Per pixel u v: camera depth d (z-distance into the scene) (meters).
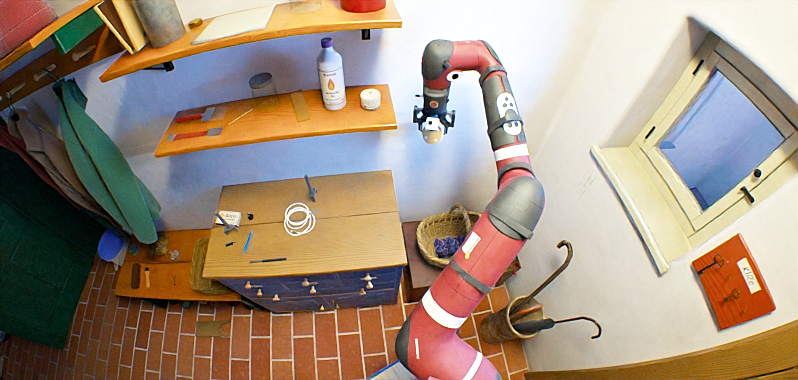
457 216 1.464
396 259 0.990
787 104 0.276
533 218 0.463
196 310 1.514
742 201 0.446
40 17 0.257
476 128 1.123
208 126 0.732
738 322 0.330
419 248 1.378
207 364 1.310
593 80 0.864
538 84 0.962
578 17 0.729
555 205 1.205
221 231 1.007
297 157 1.100
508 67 0.888
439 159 1.255
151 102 0.726
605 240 0.885
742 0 0.263
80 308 1.290
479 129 1.130
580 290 1.024
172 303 1.486
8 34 0.195
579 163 1.015
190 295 1.174
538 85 0.966
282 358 1.413
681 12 0.443
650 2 0.531
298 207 1.098
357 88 0.856
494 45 0.811
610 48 0.745
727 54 0.428
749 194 0.414
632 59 0.665
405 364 0.531
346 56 0.781
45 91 0.503
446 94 0.735
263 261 0.938
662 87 0.660
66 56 0.450
